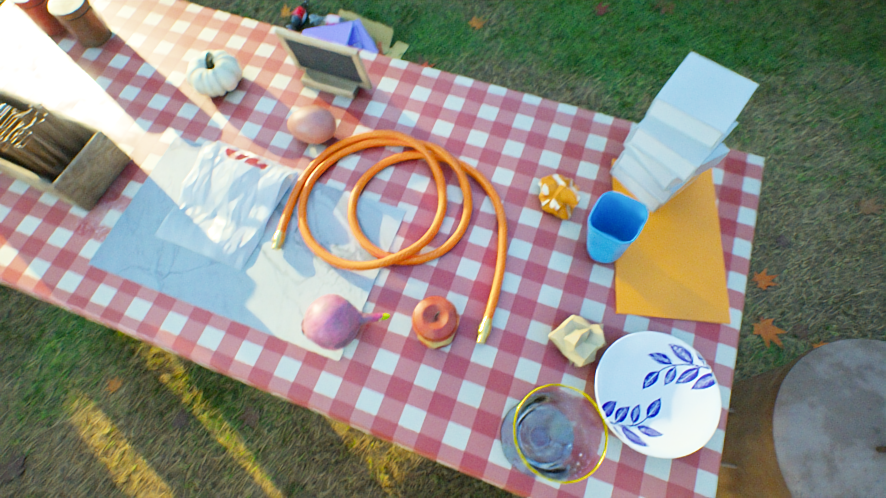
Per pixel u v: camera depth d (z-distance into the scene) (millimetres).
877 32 1989
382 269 709
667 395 620
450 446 613
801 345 1525
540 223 729
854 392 875
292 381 651
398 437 620
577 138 785
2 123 748
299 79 853
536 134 791
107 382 1555
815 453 845
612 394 616
